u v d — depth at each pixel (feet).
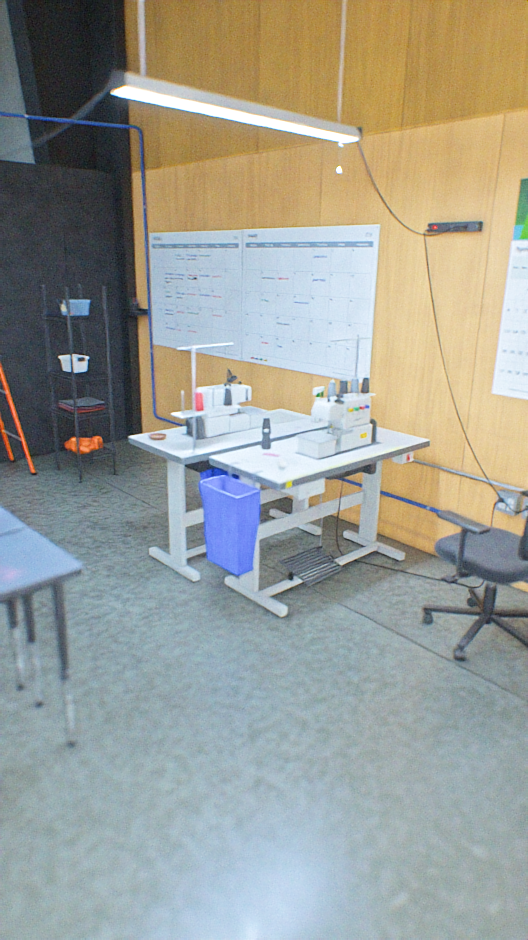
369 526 13.198
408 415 12.857
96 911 5.813
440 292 11.782
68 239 18.118
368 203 12.574
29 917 5.749
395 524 13.665
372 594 11.470
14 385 18.106
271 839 6.570
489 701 8.712
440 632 10.325
